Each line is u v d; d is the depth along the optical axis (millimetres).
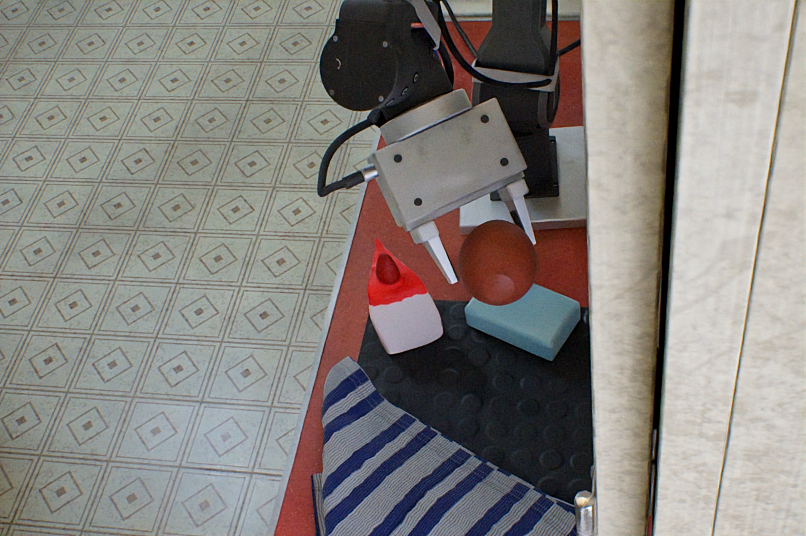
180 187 2652
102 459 2184
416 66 761
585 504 361
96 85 2947
